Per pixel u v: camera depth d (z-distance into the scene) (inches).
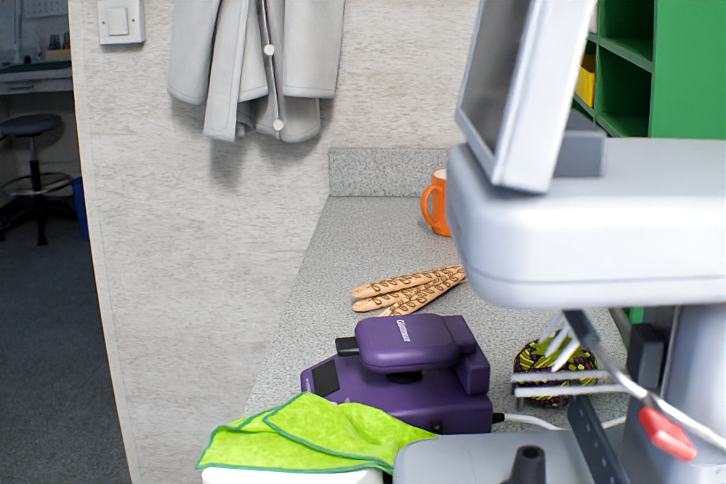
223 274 61.74
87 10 55.49
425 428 27.49
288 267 61.06
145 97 57.44
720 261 14.20
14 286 131.53
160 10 55.14
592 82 42.83
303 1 48.18
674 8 29.40
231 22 48.73
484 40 17.00
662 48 30.01
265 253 60.83
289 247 60.50
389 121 56.60
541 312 38.92
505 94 14.11
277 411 26.30
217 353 64.20
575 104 52.98
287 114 52.99
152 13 55.26
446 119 56.20
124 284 62.83
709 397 16.08
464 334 28.66
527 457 19.41
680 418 15.67
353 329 37.66
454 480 21.22
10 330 115.07
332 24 51.04
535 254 14.13
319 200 59.03
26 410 93.47
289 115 53.01
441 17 53.79
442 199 48.69
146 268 62.16
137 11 53.92
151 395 66.24
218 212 60.03
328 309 39.81
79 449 86.04
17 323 117.48
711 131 30.93
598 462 18.81
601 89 41.64
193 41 49.97
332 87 52.05
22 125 146.88
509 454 22.30
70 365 105.15
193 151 58.56
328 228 51.41
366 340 28.34
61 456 84.46
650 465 18.70
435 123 56.36
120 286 62.92
